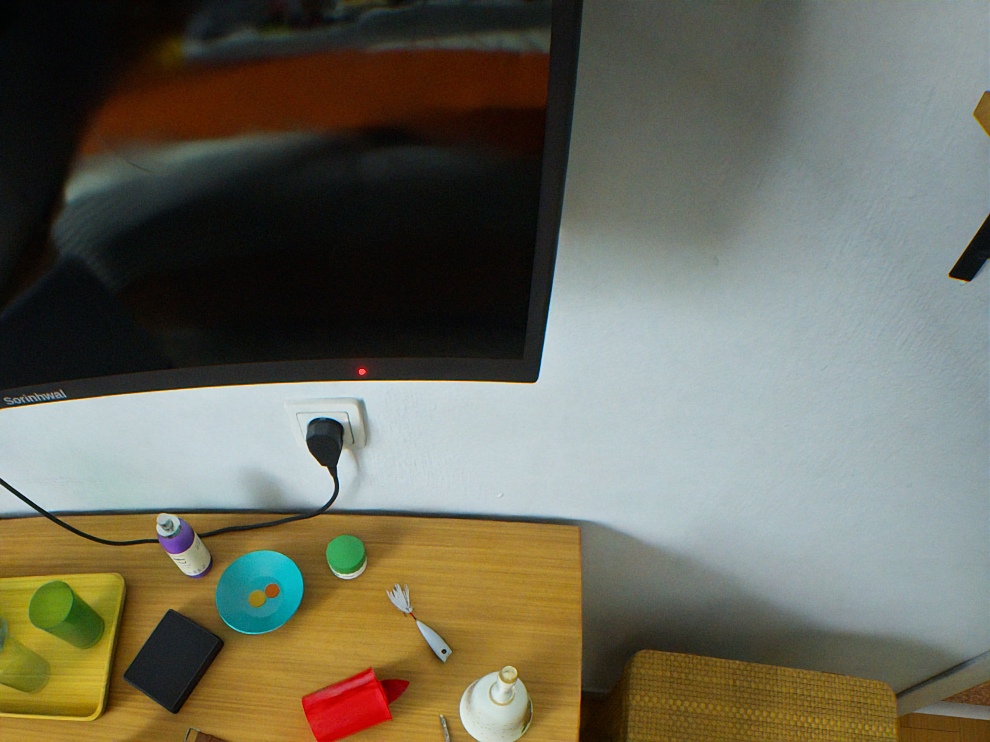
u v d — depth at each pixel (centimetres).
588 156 33.5
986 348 35.8
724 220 35.0
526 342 33.5
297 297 33.0
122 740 81.2
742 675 85.0
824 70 23.0
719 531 72.8
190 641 80.8
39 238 29.9
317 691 71.9
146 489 86.3
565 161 22.4
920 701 108.4
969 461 48.0
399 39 18.5
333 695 70.3
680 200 34.6
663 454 61.7
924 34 18.5
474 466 70.9
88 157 25.0
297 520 84.3
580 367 52.7
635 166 33.2
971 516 55.3
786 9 20.7
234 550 85.0
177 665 80.2
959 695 124.9
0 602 90.8
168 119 22.9
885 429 48.5
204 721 79.5
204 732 79.1
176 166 25.4
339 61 19.8
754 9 21.4
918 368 40.6
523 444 65.3
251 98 21.7
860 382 44.5
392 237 28.2
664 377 51.3
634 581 90.2
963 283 31.6
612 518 75.6
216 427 70.7
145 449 76.7
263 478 80.2
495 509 78.9
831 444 52.9
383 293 31.8
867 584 75.4
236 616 80.8
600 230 38.8
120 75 20.9
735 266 38.3
